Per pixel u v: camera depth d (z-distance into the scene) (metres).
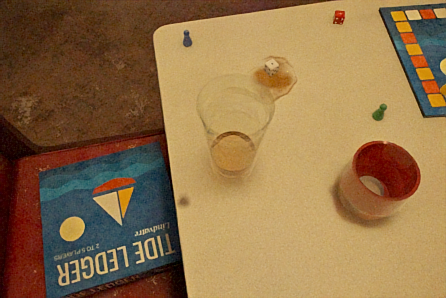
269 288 0.458
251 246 0.483
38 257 0.780
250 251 0.480
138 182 0.792
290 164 0.540
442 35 0.648
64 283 0.694
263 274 0.466
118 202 0.771
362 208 0.505
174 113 0.587
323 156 0.545
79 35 1.721
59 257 0.718
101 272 0.703
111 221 0.751
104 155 0.825
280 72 0.623
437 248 0.477
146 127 1.468
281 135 0.564
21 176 0.872
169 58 0.644
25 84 1.585
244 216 0.503
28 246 0.792
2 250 0.806
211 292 0.457
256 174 0.533
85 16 1.781
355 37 0.660
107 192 0.782
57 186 0.791
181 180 0.531
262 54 0.644
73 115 1.502
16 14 1.797
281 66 0.630
